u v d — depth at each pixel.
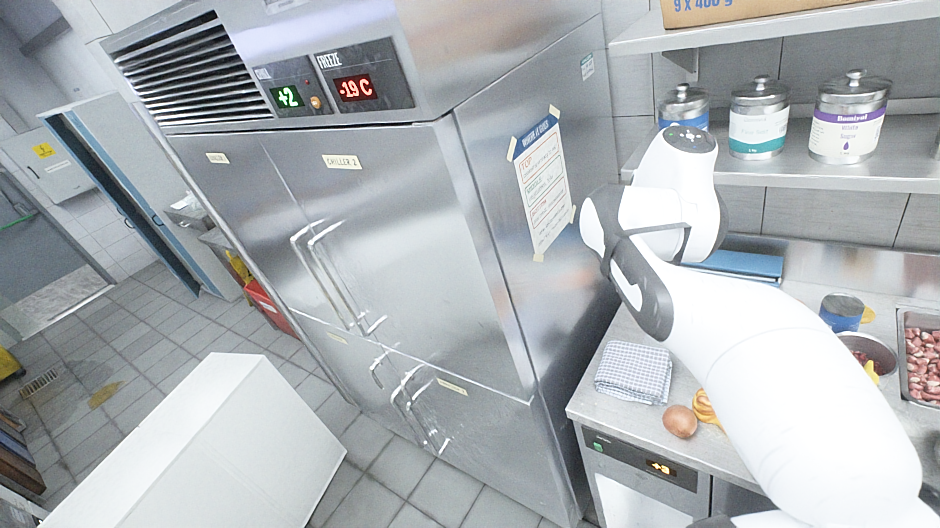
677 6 0.836
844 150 0.844
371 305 1.301
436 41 0.680
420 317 1.166
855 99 0.787
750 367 0.318
